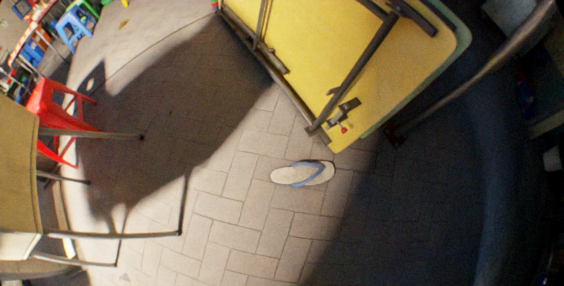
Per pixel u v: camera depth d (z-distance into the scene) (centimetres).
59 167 69.4
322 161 71.7
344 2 38.2
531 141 75.1
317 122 63.2
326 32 48.8
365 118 52.3
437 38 24.4
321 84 62.1
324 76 59.0
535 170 64.1
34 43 97.3
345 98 55.8
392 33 32.8
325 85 60.7
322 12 45.7
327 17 45.4
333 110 63.0
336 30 45.6
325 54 53.8
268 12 65.4
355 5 36.3
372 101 47.4
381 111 46.2
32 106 34.4
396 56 35.0
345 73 51.1
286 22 60.4
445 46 23.8
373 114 49.1
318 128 71.6
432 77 38.4
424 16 24.2
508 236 51.6
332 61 53.0
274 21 65.5
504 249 49.0
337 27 44.7
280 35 67.1
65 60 97.6
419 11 24.5
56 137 59.7
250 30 79.1
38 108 33.4
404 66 34.5
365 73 45.1
